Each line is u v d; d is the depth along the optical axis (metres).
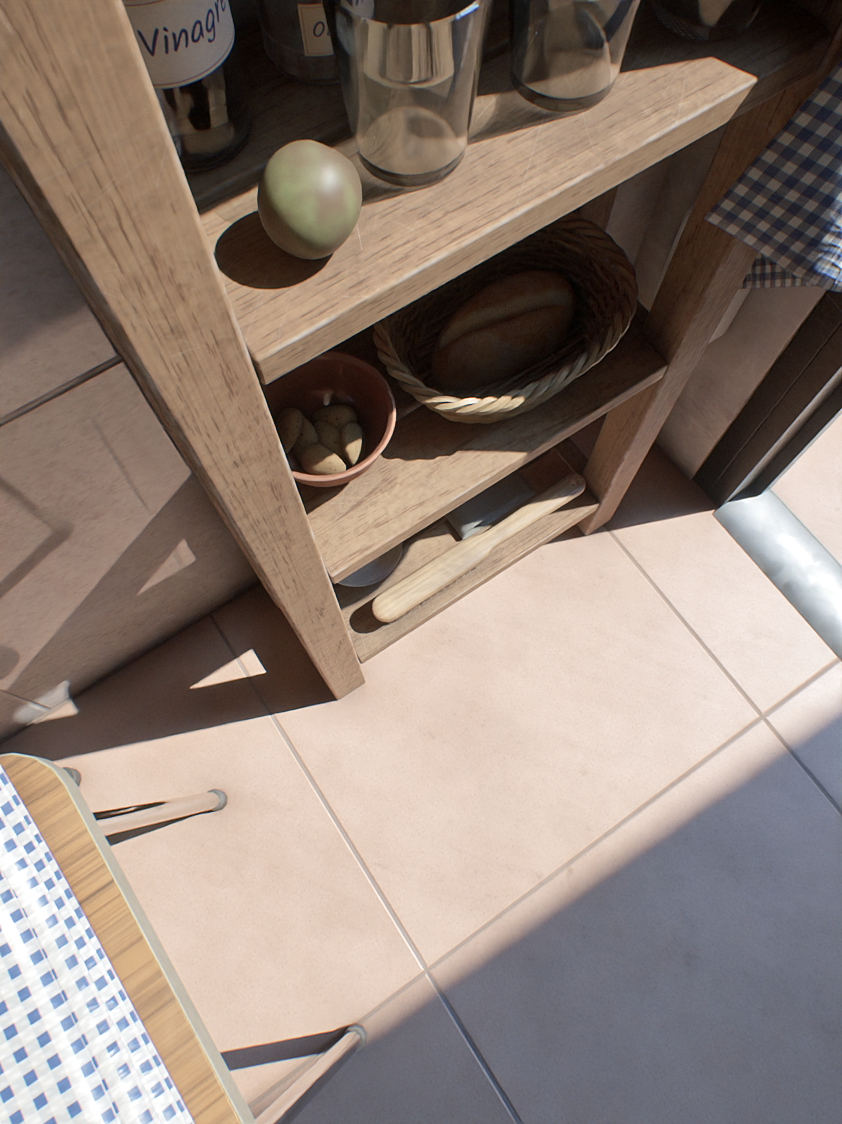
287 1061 0.793
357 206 0.316
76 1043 0.398
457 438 0.612
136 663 0.932
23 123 0.192
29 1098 0.389
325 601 0.605
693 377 0.881
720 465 0.937
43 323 0.469
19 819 0.439
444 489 0.598
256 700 0.916
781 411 0.797
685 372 0.669
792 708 0.907
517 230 0.355
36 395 0.511
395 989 0.814
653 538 0.979
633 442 0.755
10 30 0.175
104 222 0.227
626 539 0.979
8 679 0.796
